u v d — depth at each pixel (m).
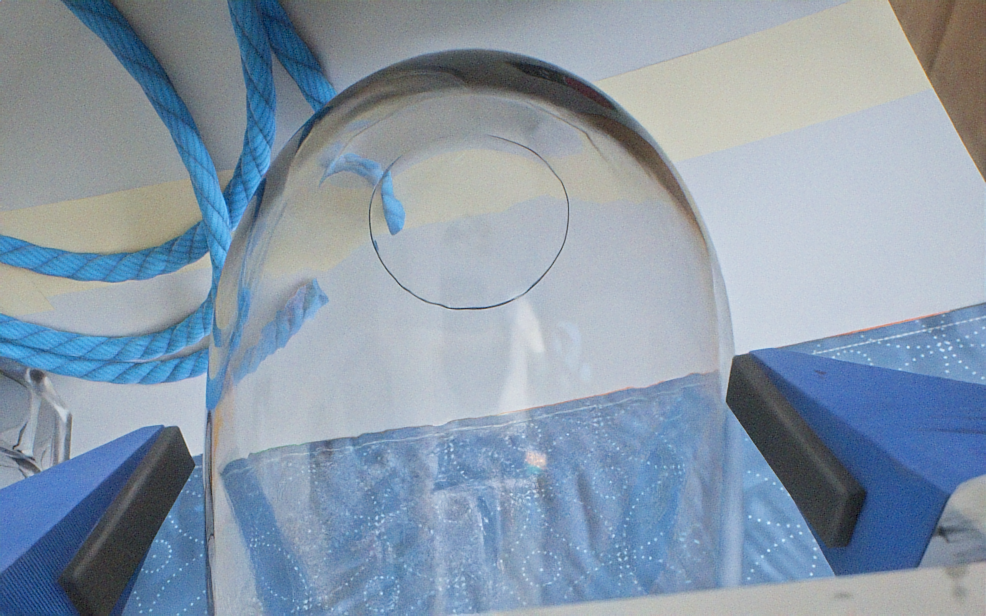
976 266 0.309
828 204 0.275
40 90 0.223
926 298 0.321
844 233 0.287
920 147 0.261
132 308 0.289
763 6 0.218
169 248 0.260
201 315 0.283
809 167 0.261
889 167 0.265
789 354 0.076
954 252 0.301
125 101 0.225
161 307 0.289
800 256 0.294
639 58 0.225
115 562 0.068
